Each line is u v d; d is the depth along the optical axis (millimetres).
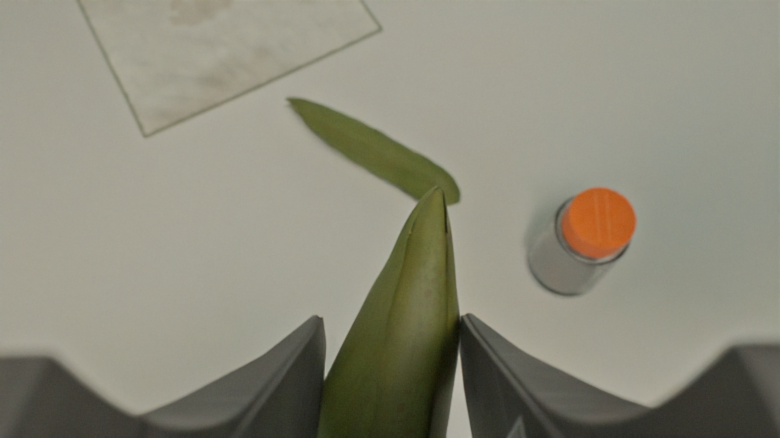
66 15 588
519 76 567
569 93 561
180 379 463
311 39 579
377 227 510
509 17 593
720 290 493
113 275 493
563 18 593
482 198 521
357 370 140
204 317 481
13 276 492
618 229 405
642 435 51
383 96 558
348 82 563
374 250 503
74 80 561
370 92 560
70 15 588
